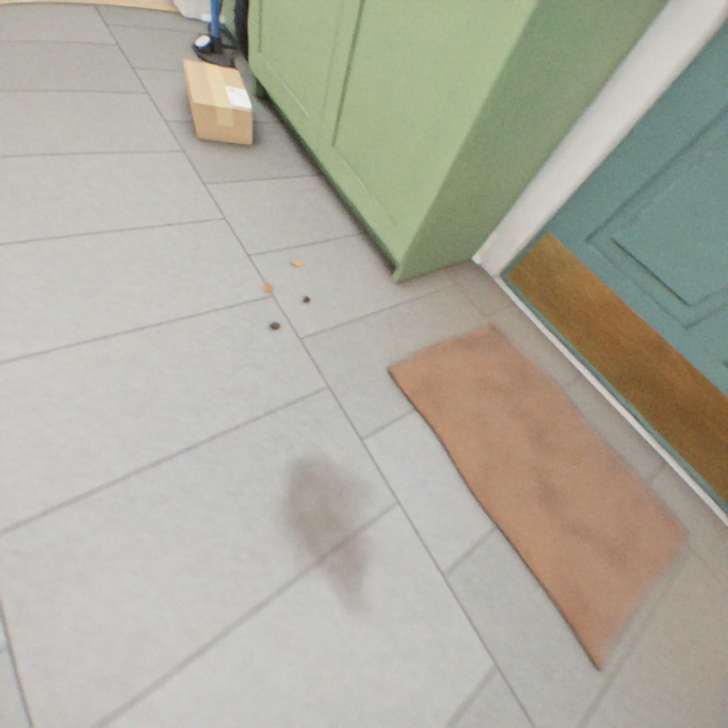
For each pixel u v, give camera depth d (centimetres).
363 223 114.1
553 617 68.7
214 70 116.1
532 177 97.9
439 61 70.0
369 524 67.4
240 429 69.6
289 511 64.6
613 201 88.4
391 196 92.2
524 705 60.4
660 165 79.7
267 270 93.2
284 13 102.9
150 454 63.2
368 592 61.8
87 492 58.1
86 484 58.6
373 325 93.9
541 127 80.9
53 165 90.6
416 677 58.0
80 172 91.9
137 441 63.7
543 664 64.2
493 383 94.2
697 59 69.7
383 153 89.6
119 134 103.2
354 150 98.0
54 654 48.4
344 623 58.7
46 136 94.9
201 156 108.8
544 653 65.2
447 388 88.6
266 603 57.1
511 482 79.8
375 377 85.3
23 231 78.9
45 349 67.6
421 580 65.2
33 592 50.8
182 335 76.6
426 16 69.2
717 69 68.0
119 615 52.0
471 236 107.5
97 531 56.0
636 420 102.2
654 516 86.1
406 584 64.1
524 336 108.8
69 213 84.7
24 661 47.3
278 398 75.2
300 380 79.0
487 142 74.5
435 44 69.6
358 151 96.9
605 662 66.4
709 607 79.1
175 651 51.7
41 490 56.7
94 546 55.0
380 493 71.0
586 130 86.5
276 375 78.0
